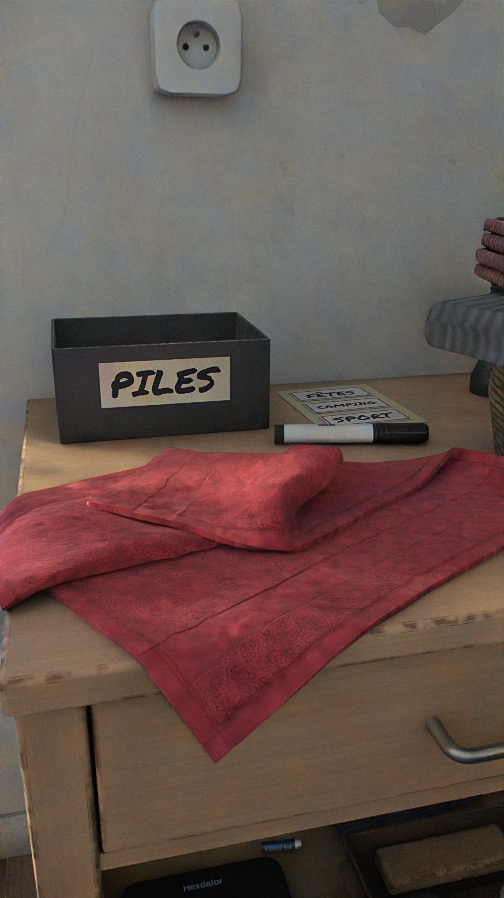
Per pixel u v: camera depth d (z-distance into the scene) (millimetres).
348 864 760
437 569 456
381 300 855
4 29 678
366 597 426
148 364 656
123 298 785
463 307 556
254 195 781
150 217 764
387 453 649
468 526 511
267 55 737
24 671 369
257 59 736
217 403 685
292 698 421
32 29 683
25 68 692
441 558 469
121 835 426
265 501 482
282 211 793
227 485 522
